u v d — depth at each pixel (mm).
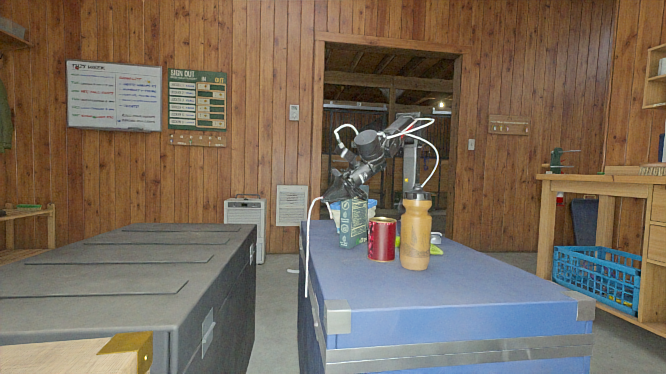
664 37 1844
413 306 532
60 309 526
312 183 3011
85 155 2728
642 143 1936
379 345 521
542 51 3296
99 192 2766
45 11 2624
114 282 636
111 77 2712
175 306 546
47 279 658
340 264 755
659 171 1469
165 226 1259
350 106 6618
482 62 3208
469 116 3223
